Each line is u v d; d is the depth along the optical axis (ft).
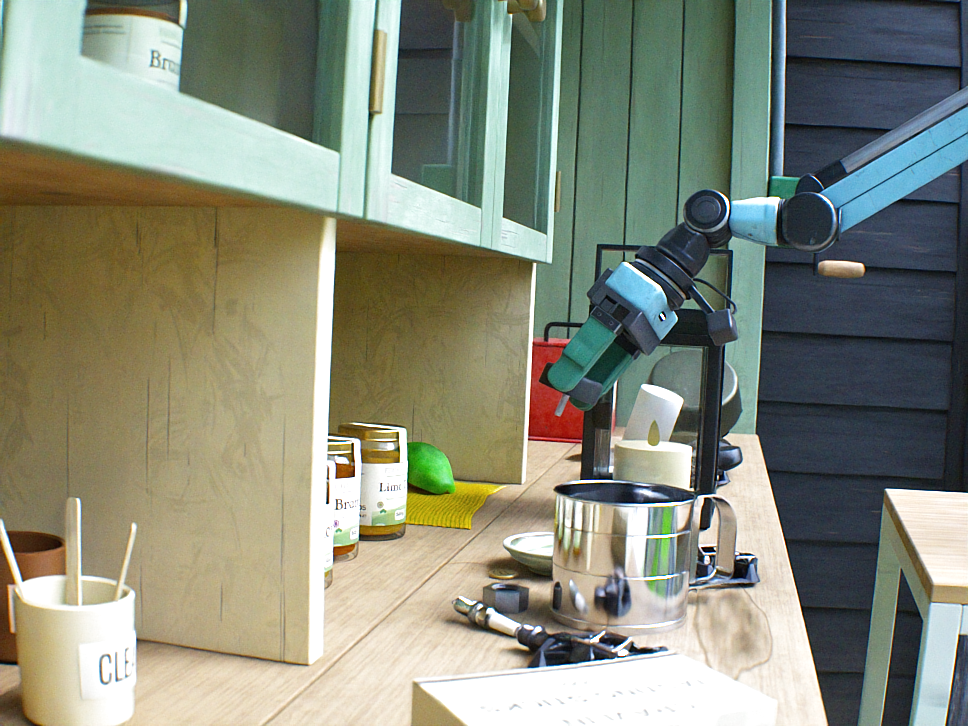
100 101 1.268
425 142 4.806
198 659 2.280
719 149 7.141
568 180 7.324
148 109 1.386
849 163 3.731
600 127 7.275
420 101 4.804
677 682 1.810
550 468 5.353
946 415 7.847
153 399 2.340
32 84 1.121
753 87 6.960
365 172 2.297
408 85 4.812
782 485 8.079
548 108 4.584
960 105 3.610
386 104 2.371
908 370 7.872
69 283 2.371
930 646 2.730
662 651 2.339
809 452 8.010
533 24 4.705
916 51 7.765
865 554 7.978
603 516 2.642
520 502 4.365
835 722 8.020
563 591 2.715
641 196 7.242
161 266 2.327
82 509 2.383
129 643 1.866
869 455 7.931
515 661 2.416
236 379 2.303
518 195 4.740
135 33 1.917
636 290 3.591
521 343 4.758
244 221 2.290
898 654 7.927
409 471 4.443
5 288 2.403
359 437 3.530
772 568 3.381
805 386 7.999
